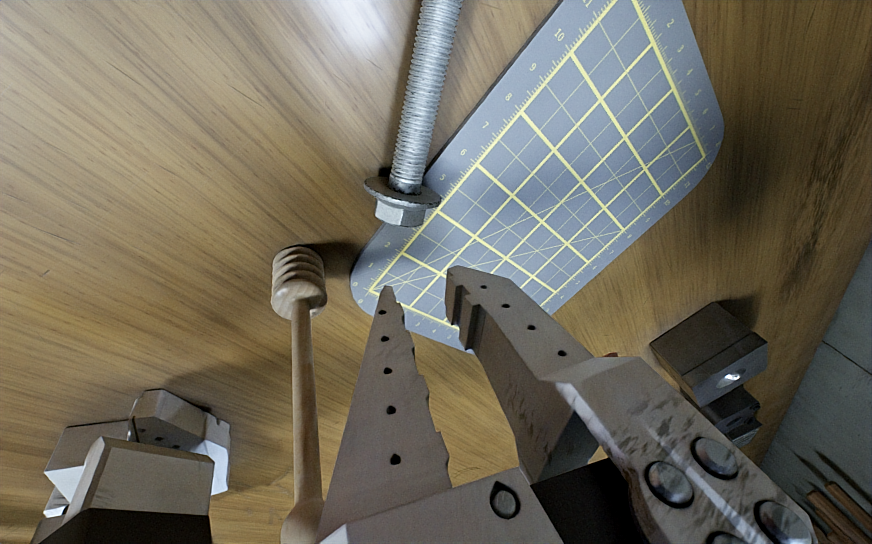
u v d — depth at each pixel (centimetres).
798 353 45.1
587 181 17.4
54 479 16.5
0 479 18.5
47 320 14.0
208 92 11.1
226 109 11.5
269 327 17.5
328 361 20.3
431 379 24.5
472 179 15.4
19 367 14.9
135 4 9.5
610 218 19.4
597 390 6.4
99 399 17.2
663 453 5.6
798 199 24.1
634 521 5.4
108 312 14.6
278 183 13.4
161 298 14.9
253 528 30.5
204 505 15.9
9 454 17.7
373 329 9.0
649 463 5.5
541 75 13.5
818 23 16.0
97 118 10.7
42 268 12.8
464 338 10.8
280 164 13.0
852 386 46.1
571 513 5.5
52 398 16.4
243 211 13.7
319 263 15.2
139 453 15.2
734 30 15.0
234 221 13.8
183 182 12.4
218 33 10.3
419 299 19.0
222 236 14.0
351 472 6.1
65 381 16.0
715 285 28.0
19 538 22.0
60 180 11.4
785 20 15.4
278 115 12.0
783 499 5.1
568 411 6.7
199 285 15.0
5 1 8.8
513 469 5.6
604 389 6.4
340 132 12.9
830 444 59.7
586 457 8.9
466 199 16.0
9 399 15.7
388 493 5.8
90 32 9.5
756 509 5.1
